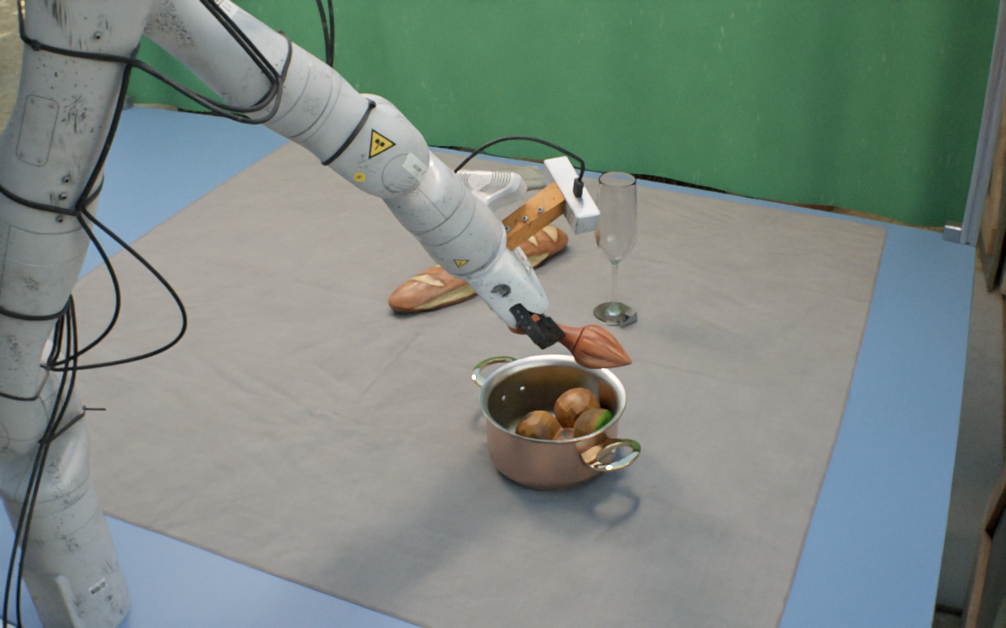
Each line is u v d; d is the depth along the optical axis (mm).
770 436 1308
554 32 1911
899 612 1050
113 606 1049
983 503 2292
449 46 2013
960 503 2297
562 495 1227
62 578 992
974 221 1710
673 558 1134
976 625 1712
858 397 1372
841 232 1771
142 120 2318
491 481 1252
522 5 1904
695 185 3261
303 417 1365
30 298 806
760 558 1128
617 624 1056
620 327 1529
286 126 843
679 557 1135
